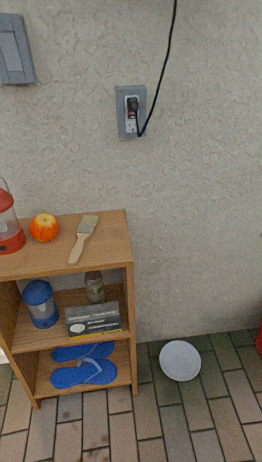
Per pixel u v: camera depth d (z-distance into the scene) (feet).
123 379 4.012
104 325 3.203
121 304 3.614
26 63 2.149
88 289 3.280
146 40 2.266
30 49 2.182
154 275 3.894
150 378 4.406
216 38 2.323
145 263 3.734
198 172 3.028
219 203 3.308
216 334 4.929
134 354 3.562
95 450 3.766
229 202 3.319
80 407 4.127
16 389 4.325
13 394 4.276
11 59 2.122
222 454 3.730
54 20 2.121
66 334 3.324
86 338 3.283
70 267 2.518
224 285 4.216
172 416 4.027
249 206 3.393
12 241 2.598
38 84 2.347
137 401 4.172
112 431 3.909
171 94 2.528
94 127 2.608
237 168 3.063
